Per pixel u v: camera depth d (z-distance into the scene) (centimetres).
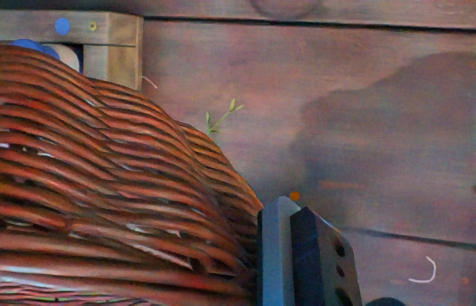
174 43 50.1
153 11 50.2
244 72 48.6
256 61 48.1
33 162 11.0
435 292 46.6
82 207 10.8
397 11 44.1
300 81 47.3
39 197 10.3
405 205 46.3
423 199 45.8
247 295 11.8
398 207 46.5
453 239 45.6
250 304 11.5
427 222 46.0
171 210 12.3
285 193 49.2
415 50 44.1
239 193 16.3
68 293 29.2
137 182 13.3
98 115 14.3
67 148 12.2
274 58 47.6
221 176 16.3
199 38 49.3
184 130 17.7
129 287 10.0
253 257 13.8
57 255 9.6
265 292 11.6
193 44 49.6
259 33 47.7
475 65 43.0
